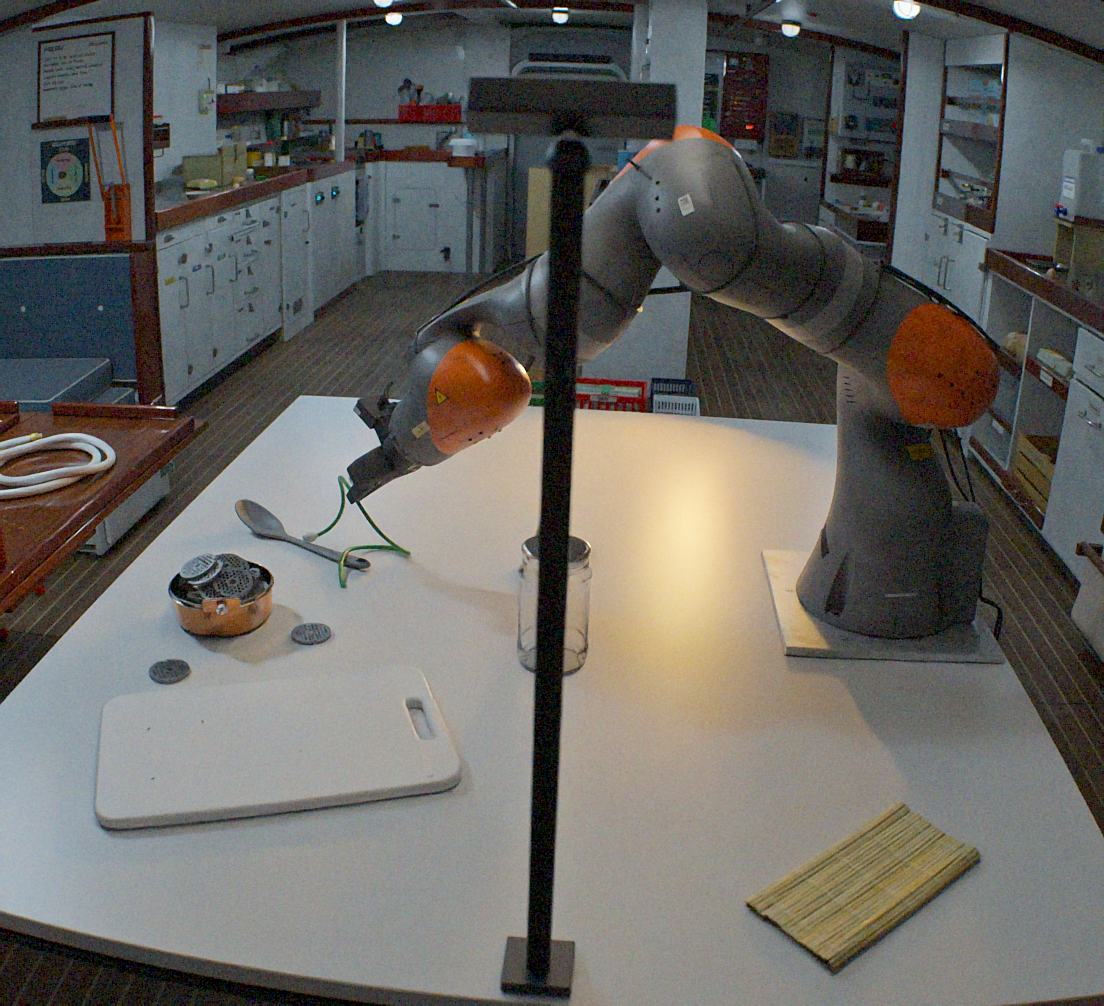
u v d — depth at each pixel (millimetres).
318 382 5233
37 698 1198
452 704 1253
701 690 1301
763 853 1013
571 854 1008
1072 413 3317
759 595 1550
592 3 6053
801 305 1188
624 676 1327
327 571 1573
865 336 1240
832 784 1121
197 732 1140
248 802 1031
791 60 8140
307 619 1432
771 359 6002
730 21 6032
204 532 1685
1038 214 4141
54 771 1067
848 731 1219
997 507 3970
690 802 1090
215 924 882
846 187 7035
